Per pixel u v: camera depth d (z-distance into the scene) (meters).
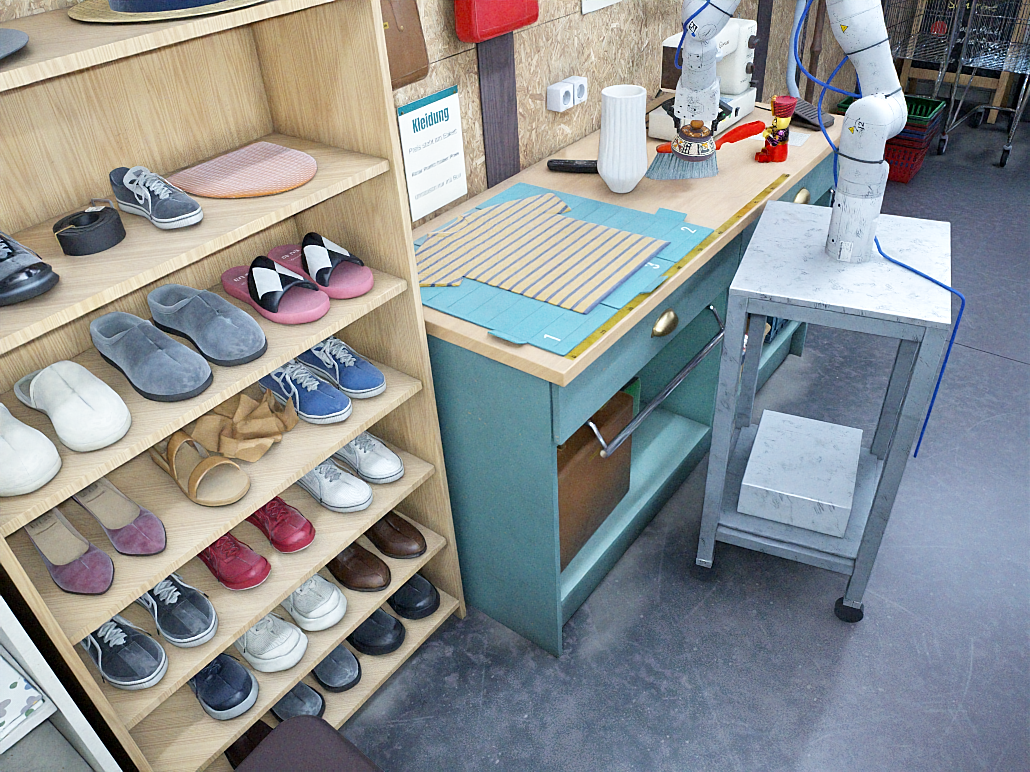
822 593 2.050
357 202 1.440
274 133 1.477
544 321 1.521
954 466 2.402
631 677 1.885
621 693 1.852
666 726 1.778
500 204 1.970
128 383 1.240
